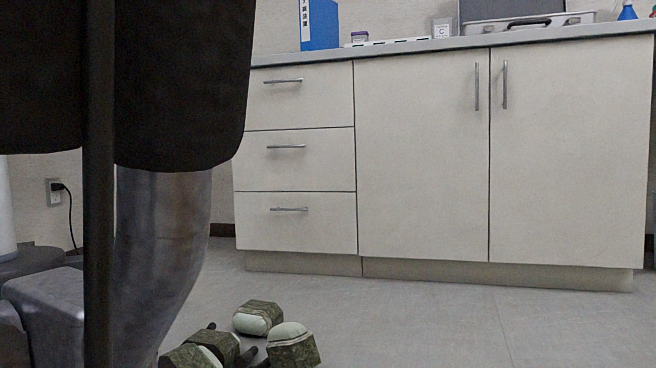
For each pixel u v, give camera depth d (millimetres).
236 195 1631
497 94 1334
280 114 1544
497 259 1390
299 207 1564
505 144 1344
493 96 1338
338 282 1551
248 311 1144
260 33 2187
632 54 1223
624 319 1167
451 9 1920
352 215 1511
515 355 998
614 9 1664
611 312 1215
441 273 1516
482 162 1369
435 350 1034
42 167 1738
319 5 1768
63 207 1833
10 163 1610
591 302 1291
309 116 1514
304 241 1574
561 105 1288
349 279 1580
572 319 1178
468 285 1474
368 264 1588
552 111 1297
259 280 1604
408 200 1449
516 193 1351
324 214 1540
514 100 1323
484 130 1357
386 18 2004
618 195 1273
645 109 1229
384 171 1461
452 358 994
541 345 1040
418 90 1399
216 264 1837
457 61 1356
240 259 1902
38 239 1720
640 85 1226
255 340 1118
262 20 2176
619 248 1288
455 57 1356
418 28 1969
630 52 1223
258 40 2194
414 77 1398
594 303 1283
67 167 1853
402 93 1415
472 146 1372
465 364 966
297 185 1556
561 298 1330
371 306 1318
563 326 1138
